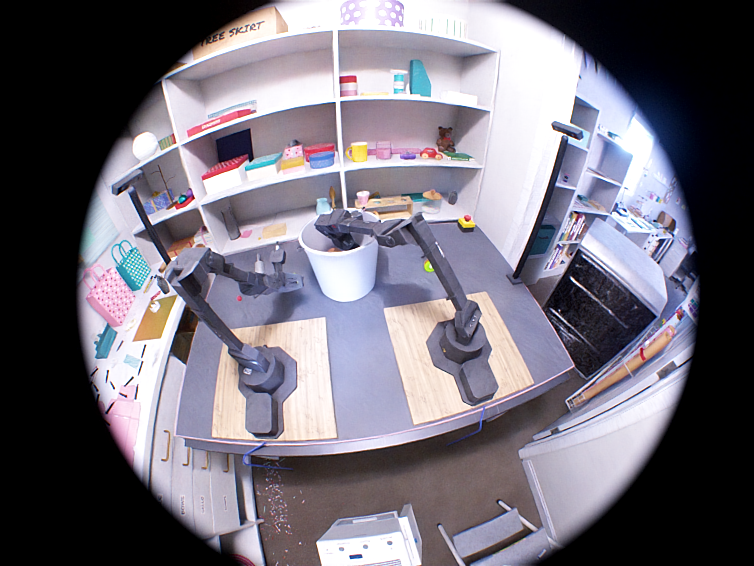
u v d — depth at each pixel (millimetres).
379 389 625
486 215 1251
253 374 538
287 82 825
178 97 498
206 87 659
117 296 599
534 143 706
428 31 536
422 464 1084
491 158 1048
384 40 662
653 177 1664
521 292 883
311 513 836
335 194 1329
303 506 861
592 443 554
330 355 696
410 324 765
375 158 1089
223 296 853
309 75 831
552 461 772
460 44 621
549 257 1832
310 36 515
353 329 765
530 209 904
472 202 1313
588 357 1265
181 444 499
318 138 1138
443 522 813
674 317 487
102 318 544
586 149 1049
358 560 426
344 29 492
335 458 1101
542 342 713
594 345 1191
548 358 667
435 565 612
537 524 691
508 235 1071
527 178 826
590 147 1032
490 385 557
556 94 492
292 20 545
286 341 709
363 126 1146
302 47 638
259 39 429
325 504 888
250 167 913
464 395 585
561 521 568
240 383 582
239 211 1319
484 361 609
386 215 1320
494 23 525
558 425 918
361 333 755
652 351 480
